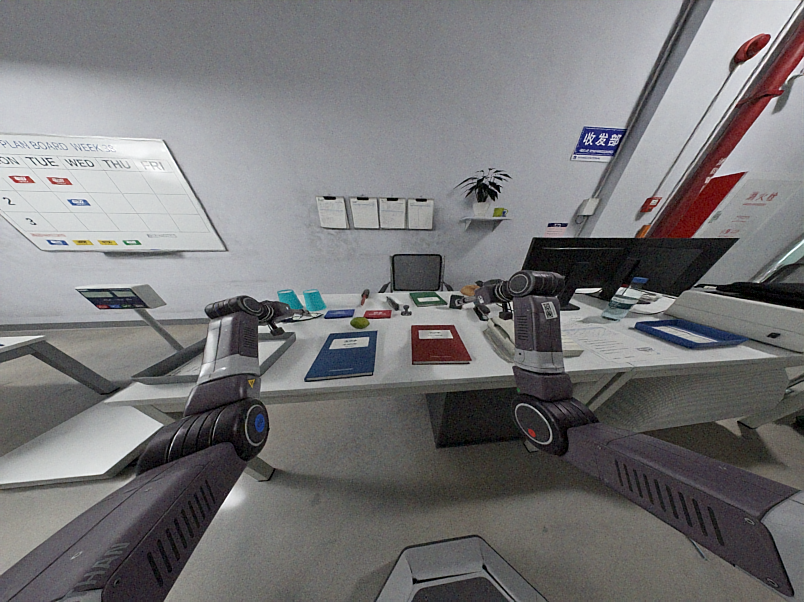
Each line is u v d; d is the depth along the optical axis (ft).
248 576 1.654
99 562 0.327
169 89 3.499
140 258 5.109
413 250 5.676
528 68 3.762
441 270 5.278
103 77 3.354
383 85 3.714
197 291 5.793
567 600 1.550
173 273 5.417
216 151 4.037
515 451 2.633
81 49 3.170
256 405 0.887
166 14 3.057
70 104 3.494
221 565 1.709
